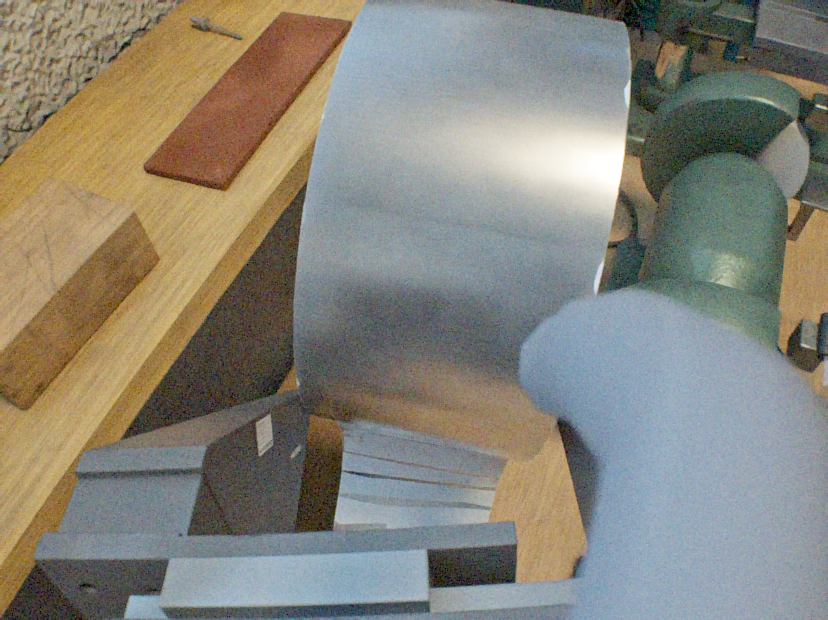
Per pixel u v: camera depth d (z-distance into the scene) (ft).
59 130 1.052
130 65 1.153
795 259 2.452
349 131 0.507
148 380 0.793
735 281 1.612
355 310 0.533
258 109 1.015
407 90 0.511
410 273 0.512
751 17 2.408
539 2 4.315
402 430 0.653
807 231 2.533
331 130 0.508
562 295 0.499
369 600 0.293
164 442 0.403
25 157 1.016
